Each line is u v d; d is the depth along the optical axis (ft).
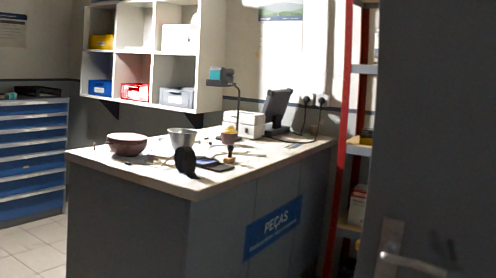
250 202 5.434
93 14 11.721
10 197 10.265
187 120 10.211
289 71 8.356
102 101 11.462
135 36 11.079
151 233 4.876
